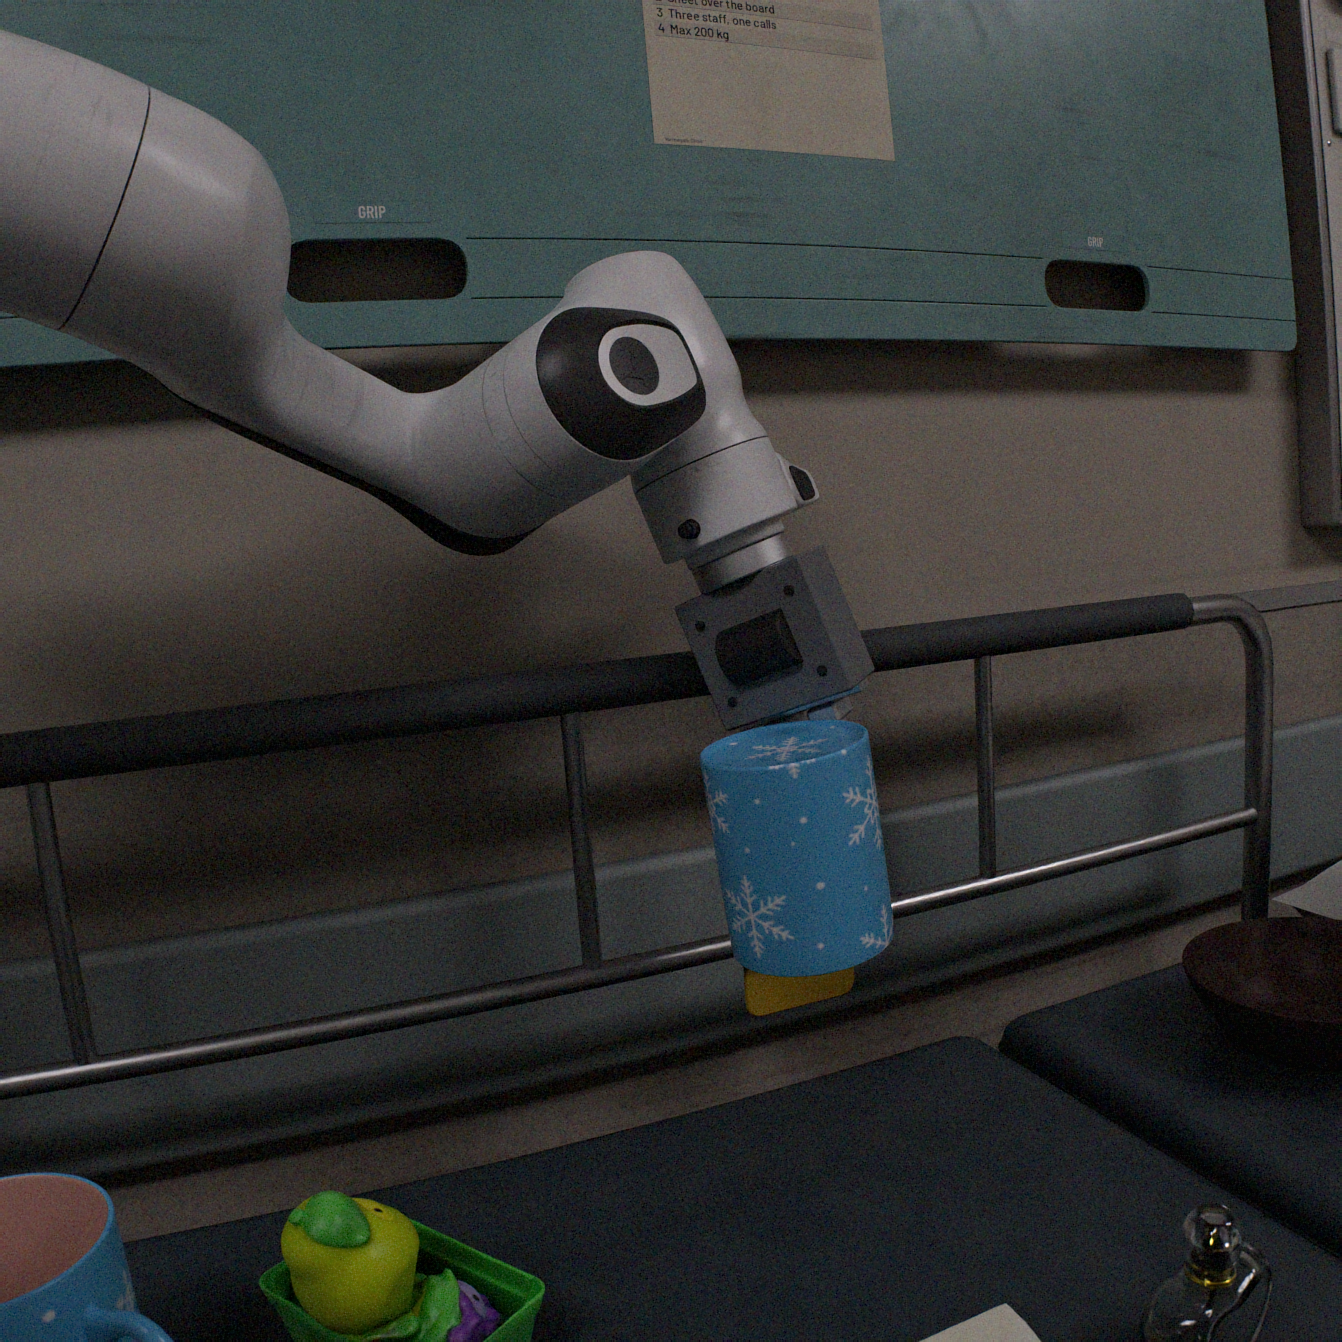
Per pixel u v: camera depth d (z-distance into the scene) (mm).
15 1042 665
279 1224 577
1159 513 995
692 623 675
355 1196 607
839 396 864
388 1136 784
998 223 857
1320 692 1098
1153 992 776
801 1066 905
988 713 816
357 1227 413
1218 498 1022
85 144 383
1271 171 968
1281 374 1042
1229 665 1043
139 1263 542
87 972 679
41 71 377
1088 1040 717
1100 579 975
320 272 718
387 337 698
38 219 383
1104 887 976
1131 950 1029
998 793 926
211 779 721
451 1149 803
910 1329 465
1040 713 960
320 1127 742
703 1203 579
